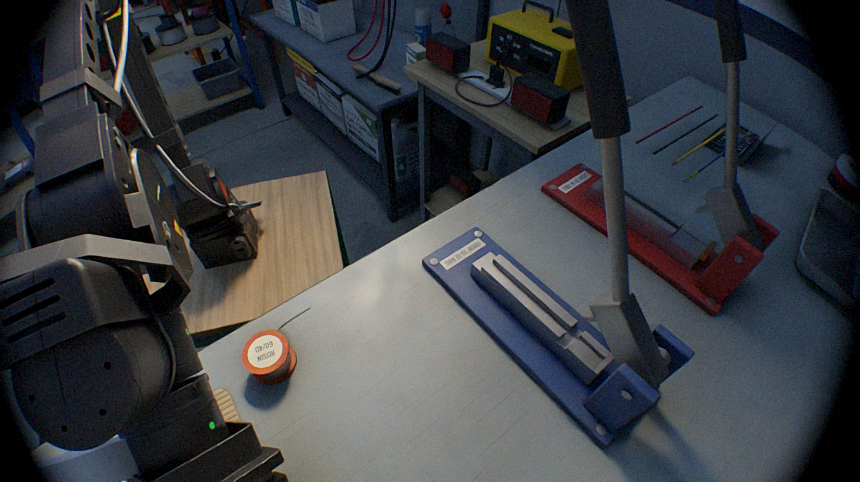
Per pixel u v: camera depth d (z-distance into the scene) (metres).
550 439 0.375
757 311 0.461
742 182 0.626
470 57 1.149
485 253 0.514
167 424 0.188
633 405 0.316
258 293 0.639
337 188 1.969
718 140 0.687
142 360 0.151
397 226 1.793
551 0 1.114
